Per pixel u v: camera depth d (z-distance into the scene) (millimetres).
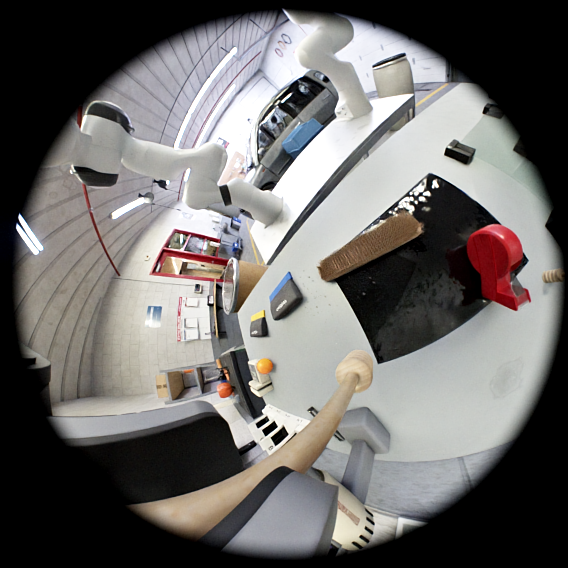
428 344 64
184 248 2284
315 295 231
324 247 222
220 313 2288
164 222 1828
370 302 147
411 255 98
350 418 92
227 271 973
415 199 75
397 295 115
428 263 77
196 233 2703
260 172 1149
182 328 1465
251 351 454
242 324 550
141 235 1168
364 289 157
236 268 742
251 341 455
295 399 227
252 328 387
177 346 1227
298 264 277
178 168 106
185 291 1856
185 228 2426
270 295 347
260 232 491
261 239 470
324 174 226
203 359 1468
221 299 2489
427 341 67
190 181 152
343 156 169
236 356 552
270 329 345
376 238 133
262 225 466
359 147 131
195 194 187
